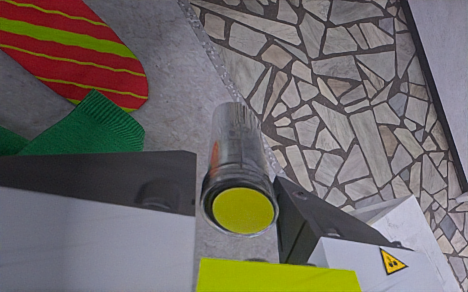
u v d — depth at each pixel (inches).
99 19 9.22
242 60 38.64
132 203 2.26
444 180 60.74
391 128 52.50
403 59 52.79
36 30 8.51
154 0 9.97
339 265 2.94
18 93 8.47
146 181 2.70
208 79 10.99
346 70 46.87
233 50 38.02
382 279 3.18
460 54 45.85
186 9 10.51
